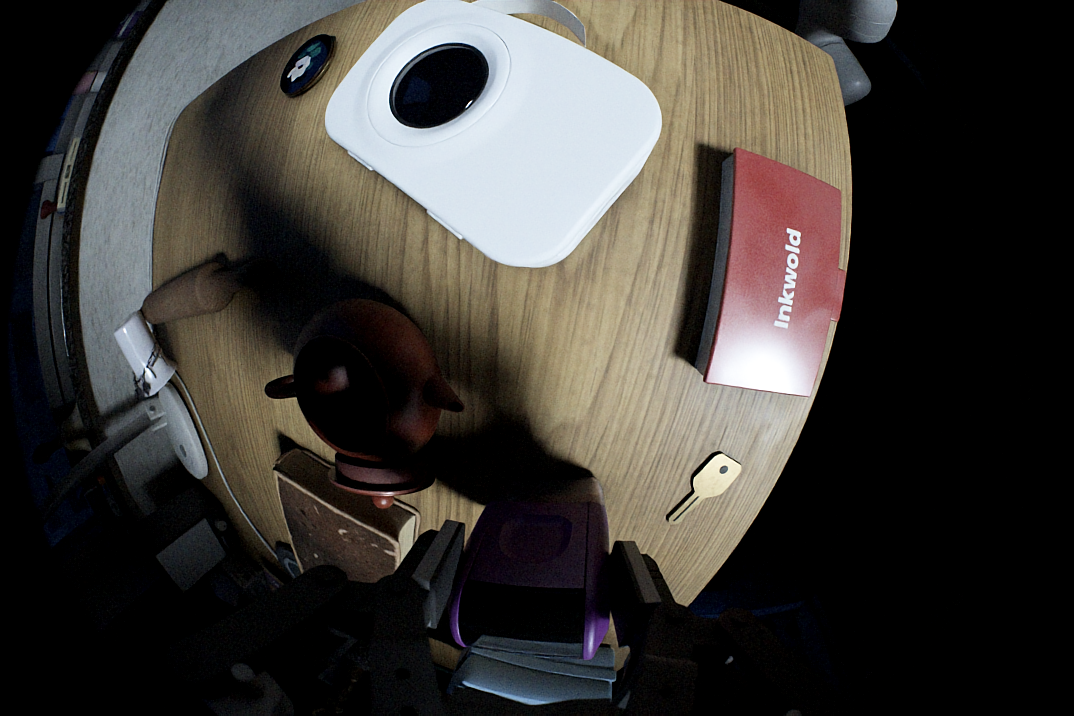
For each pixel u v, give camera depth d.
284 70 0.121
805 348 0.102
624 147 0.083
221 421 0.222
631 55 0.102
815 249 0.092
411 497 0.180
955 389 0.515
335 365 0.157
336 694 0.143
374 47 0.087
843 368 0.729
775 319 0.103
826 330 0.098
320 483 0.171
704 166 0.110
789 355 0.104
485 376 0.151
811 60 0.074
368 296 0.154
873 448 0.737
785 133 0.095
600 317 0.135
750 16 0.076
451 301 0.146
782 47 0.078
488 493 0.167
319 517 0.163
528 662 0.165
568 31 0.104
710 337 0.117
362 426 0.158
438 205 0.098
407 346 0.119
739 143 0.103
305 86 0.123
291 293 0.165
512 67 0.081
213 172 0.162
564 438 0.150
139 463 0.215
